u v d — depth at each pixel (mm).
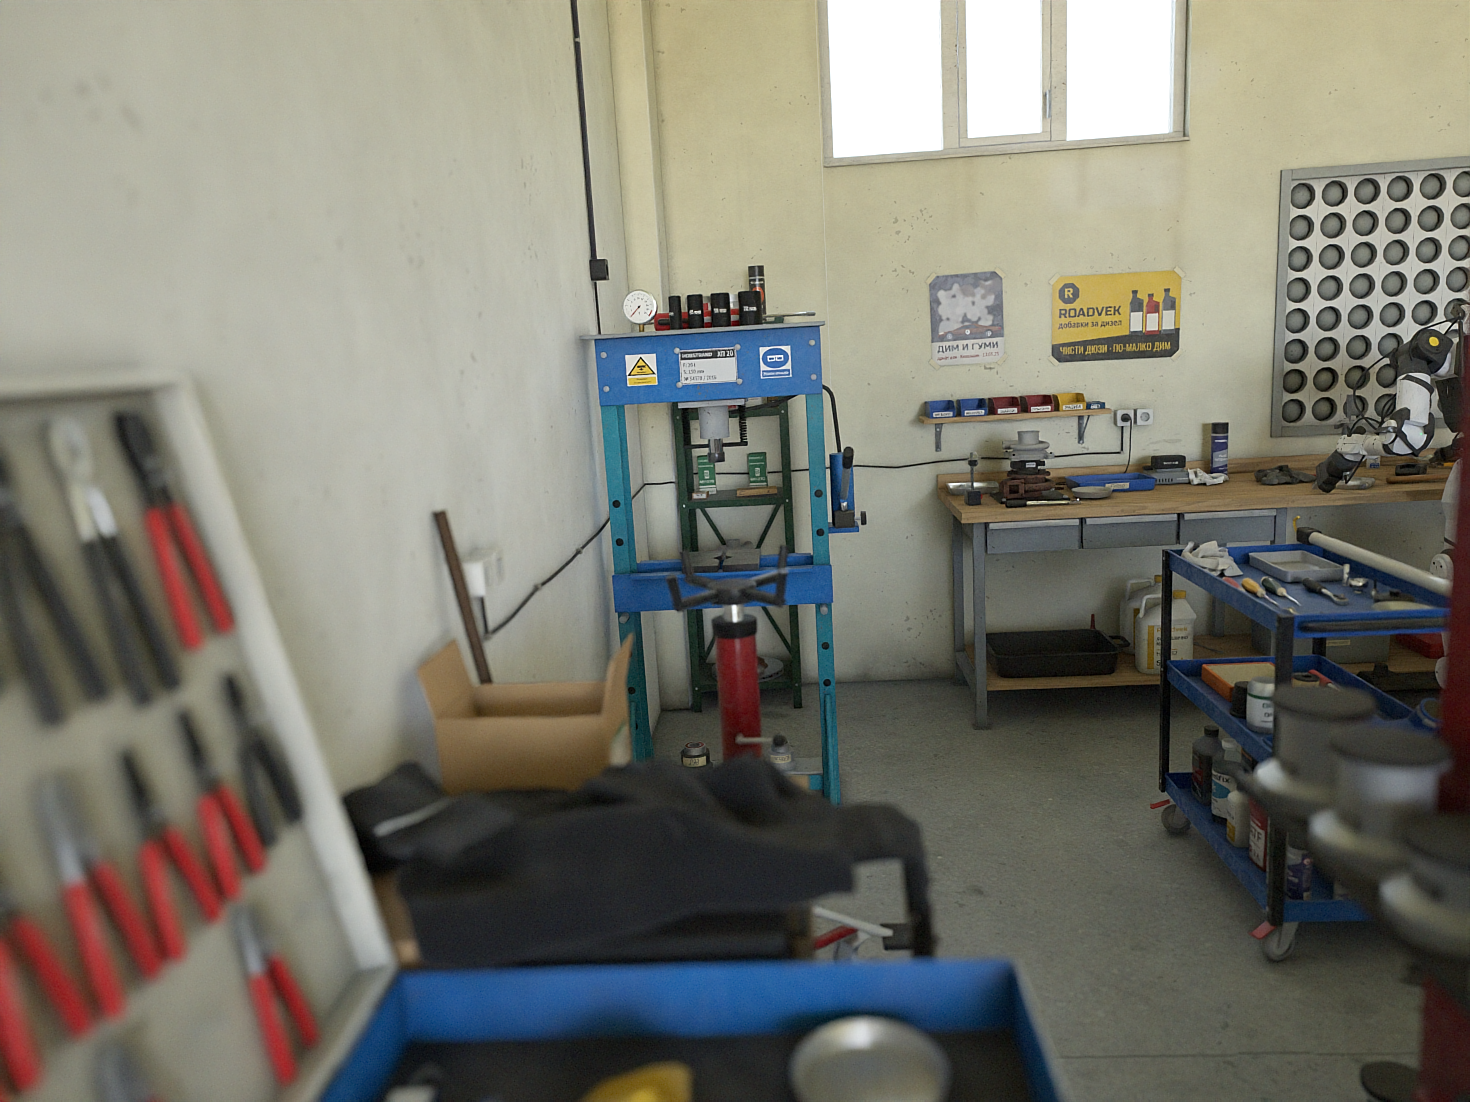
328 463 1467
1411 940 1034
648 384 3211
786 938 1267
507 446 2372
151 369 1076
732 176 4449
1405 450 3475
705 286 4540
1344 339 4474
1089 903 2873
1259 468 4530
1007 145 4426
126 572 941
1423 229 4400
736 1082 1089
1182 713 4210
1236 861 2725
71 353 959
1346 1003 2404
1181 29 4309
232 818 1002
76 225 975
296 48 1435
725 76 4376
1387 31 4218
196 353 1158
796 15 4318
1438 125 4272
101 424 974
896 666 4814
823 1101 1037
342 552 1498
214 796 994
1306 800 1291
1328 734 1207
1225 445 4410
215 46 1230
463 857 1161
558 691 1837
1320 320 4476
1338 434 4519
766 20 4328
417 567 1785
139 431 1006
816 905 2943
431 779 1427
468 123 2199
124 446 988
